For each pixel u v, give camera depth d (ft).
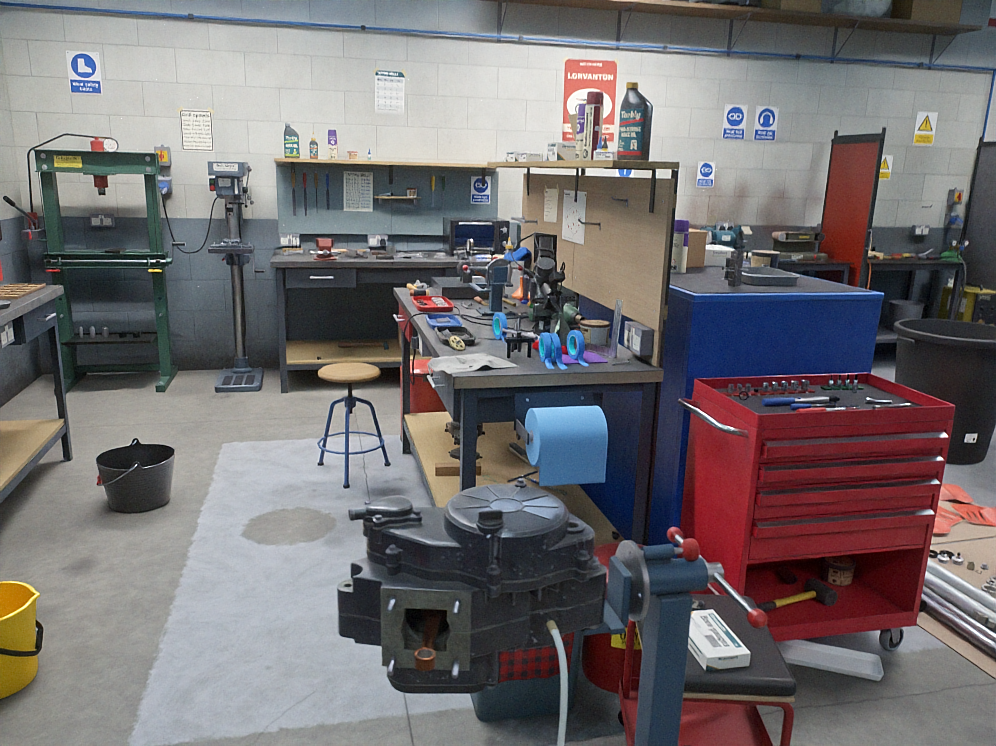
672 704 3.848
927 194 22.740
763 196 21.626
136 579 9.677
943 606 9.352
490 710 7.301
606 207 9.737
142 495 11.396
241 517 11.449
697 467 8.522
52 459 13.449
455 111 19.260
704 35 20.139
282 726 7.218
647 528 8.997
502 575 3.180
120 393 17.351
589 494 11.926
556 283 9.062
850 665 8.349
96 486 12.391
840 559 9.085
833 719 7.517
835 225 21.340
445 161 19.509
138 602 9.175
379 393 17.905
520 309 11.825
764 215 21.776
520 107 19.579
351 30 18.288
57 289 12.606
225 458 13.714
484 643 3.305
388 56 18.607
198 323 19.189
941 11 20.341
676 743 3.916
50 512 11.438
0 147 16.568
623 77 19.955
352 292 19.820
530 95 19.559
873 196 19.877
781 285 9.256
